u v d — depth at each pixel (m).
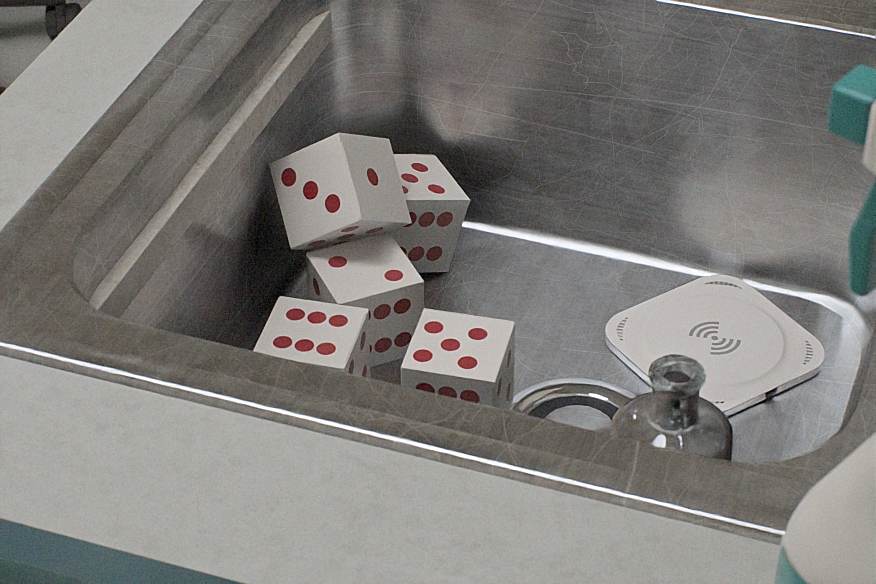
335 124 1.204
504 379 1.074
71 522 0.798
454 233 1.183
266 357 0.873
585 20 1.136
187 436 0.837
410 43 1.184
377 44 1.188
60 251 0.933
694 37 1.118
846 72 1.098
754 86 1.122
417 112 1.209
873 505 0.607
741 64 1.117
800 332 1.142
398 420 0.839
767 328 1.143
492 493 0.809
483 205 1.229
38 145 1.005
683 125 1.151
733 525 0.791
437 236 1.179
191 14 1.097
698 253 1.194
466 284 1.190
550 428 0.836
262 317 1.159
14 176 0.984
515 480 0.815
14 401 0.855
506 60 1.168
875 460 0.604
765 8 1.099
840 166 1.130
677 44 1.124
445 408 0.846
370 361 1.129
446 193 1.172
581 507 0.803
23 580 0.770
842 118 0.556
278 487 0.813
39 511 0.803
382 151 1.140
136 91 1.036
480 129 1.200
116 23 1.097
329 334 1.075
